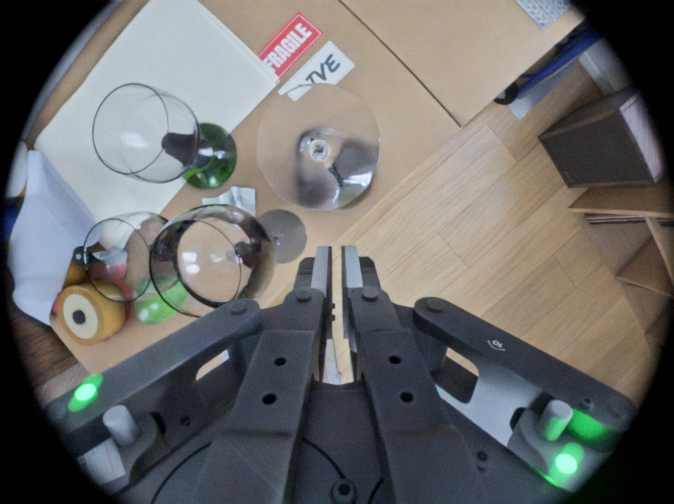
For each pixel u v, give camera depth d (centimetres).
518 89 92.9
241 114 40.2
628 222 85.5
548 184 108.0
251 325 8.0
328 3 37.3
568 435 5.3
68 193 40.2
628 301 111.2
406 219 113.6
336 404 5.6
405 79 38.3
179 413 6.6
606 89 96.4
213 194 42.3
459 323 7.7
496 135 106.8
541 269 113.0
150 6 37.4
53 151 39.9
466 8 36.2
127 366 6.2
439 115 38.7
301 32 38.1
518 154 107.2
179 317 45.6
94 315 40.8
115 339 47.1
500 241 112.6
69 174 40.5
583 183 97.7
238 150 41.1
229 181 41.8
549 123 104.5
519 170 108.0
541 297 114.6
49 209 44.4
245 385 5.3
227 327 7.5
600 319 114.3
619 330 114.4
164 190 42.5
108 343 47.4
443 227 113.2
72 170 40.7
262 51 38.8
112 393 5.5
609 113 68.5
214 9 38.2
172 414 6.4
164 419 6.3
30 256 46.1
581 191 107.4
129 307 45.6
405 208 113.0
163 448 5.7
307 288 9.3
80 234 44.2
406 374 5.5
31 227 45.2
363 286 10.3
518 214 110.5
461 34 36.8
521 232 111.4
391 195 112.6
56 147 40.1
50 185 42.5
